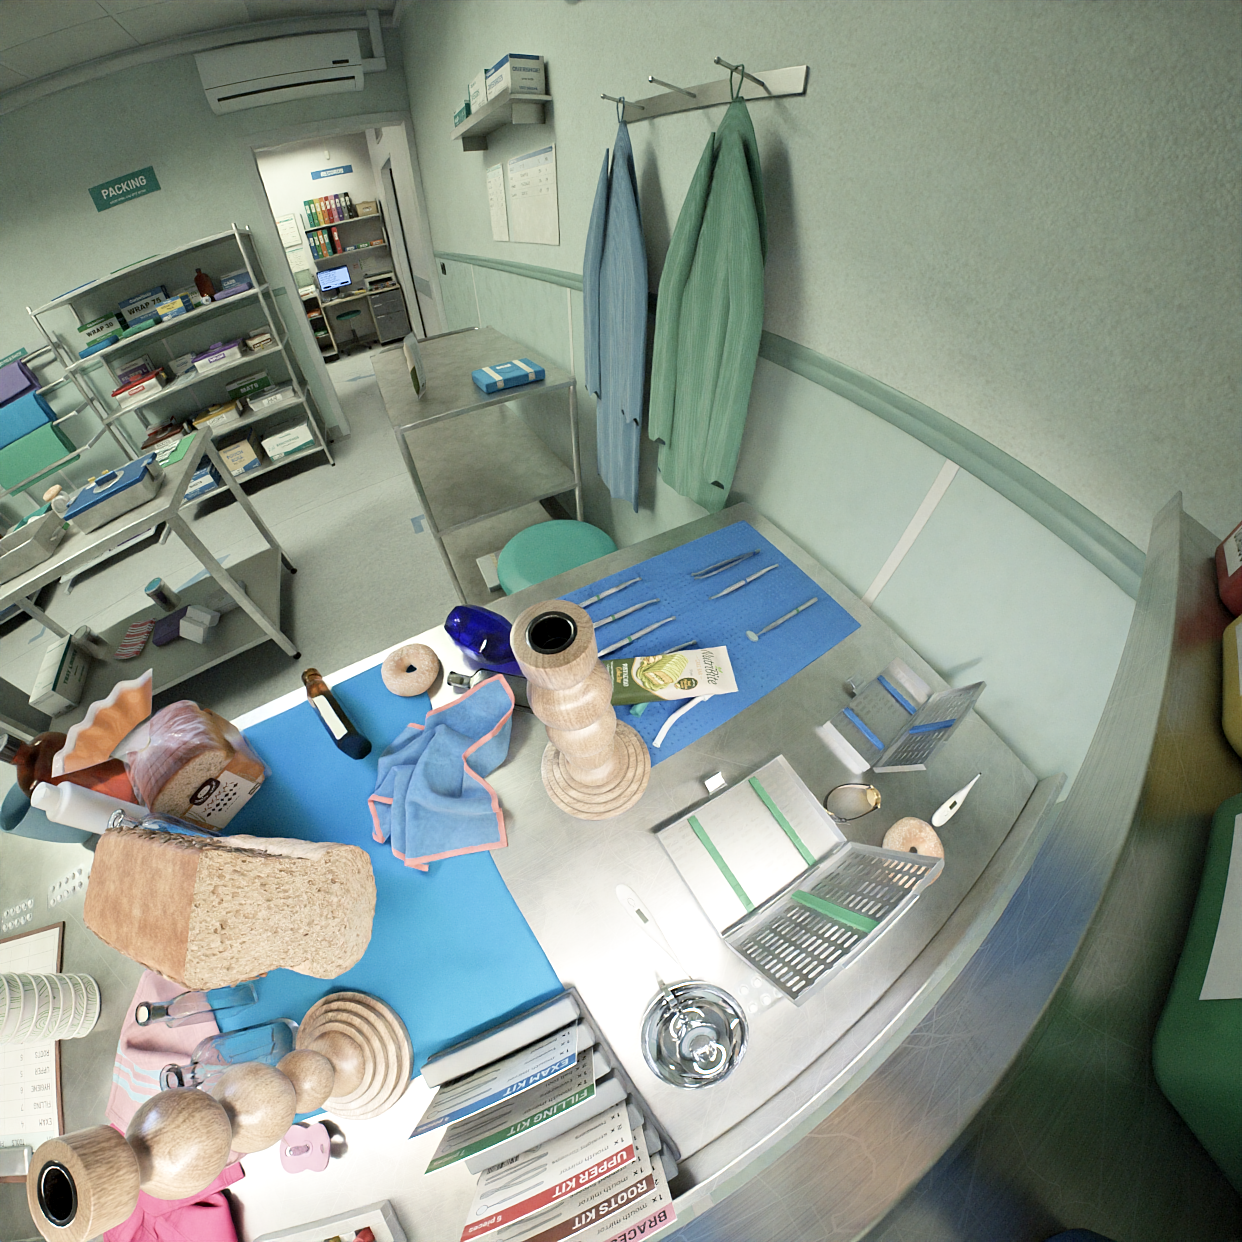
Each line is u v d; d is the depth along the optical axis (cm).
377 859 39.8
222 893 20.7
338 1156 19.6
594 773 42.8
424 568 193.1
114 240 116.8
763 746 50.2
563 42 58.0
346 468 255.9
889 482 57.9
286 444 234.6
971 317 36.6
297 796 43.3
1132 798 7.4
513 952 34.9
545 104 75.2
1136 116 13.0
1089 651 38.3
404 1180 19.2
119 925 17.7
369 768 46.7
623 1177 17.6
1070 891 7.0
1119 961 5.6
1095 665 37.9
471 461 153.2
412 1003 30.5
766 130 42.6
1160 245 17.4
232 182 136.1
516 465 150.7
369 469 253.4
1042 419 35.0
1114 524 31.8
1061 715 43.7
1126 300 22.2
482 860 40.9
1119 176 17.0
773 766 48.3
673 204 65.0
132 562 198.4
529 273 127.7
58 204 86.4
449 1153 17.4
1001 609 48.5
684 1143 23.2
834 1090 23.0
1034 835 36.1
